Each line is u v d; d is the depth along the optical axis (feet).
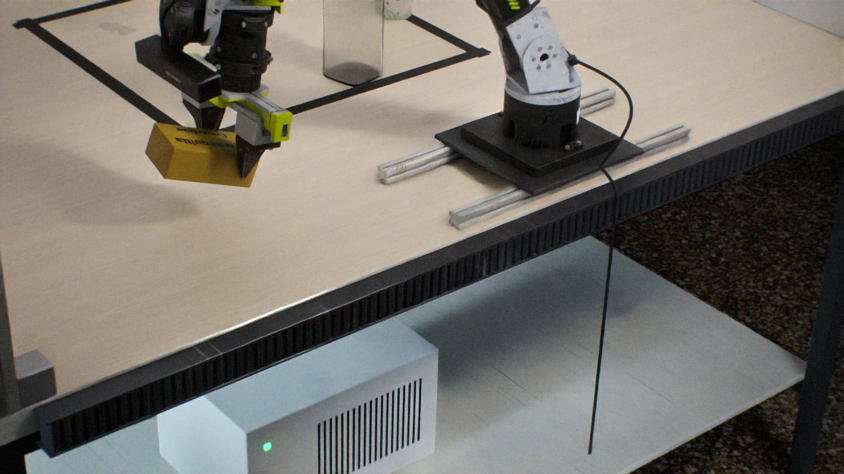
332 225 6.121
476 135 6.511
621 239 11.160
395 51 7.532
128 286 5.715
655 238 11.184
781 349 8.725
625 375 8.480
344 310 5.684
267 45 7.555
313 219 6.157
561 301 9.088
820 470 9.010
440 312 8.960
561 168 6.373
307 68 7.344
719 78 7.358
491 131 6.540
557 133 6.398
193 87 5.524
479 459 7.841
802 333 10.201
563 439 7.994
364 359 7.461
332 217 6.173
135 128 6.782
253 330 5.511
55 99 7.003
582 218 6.346
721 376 8.493
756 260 10.962
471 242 6.056
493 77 7.309
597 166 6.404
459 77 7.300
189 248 5.950
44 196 6.261
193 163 5.831
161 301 5.636
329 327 5.673
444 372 8.464
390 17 7.833
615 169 6.557
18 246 5.932
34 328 5.472
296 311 5.619
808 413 8.596
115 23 7.736
